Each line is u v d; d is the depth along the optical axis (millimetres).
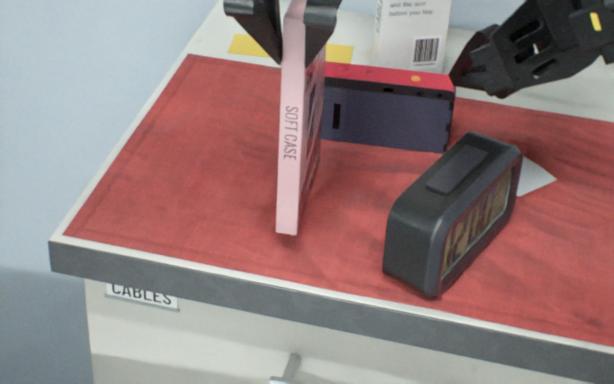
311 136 848
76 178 1433
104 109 1359
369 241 885
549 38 819
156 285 870
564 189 953
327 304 837
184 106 1032
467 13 1171
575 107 1061
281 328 905
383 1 1035
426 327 826
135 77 1321
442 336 827
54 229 1494
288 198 829
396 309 827
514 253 881
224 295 858
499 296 840
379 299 834
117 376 987
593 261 877
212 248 871
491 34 783
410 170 966
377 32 1065
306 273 852
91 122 1376
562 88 1087
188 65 1091
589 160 989
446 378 892
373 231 896
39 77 1356
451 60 1122
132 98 1340
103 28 1293
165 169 952
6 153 1438
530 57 804
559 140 1013
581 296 844
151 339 950
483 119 1035
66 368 1647
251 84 1067
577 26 776
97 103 1357
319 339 902
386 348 889
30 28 1318
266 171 956
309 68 784
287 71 766
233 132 1001
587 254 884
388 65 1077
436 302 832
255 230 891
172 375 969
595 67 1123
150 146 978
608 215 926
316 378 928
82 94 1355
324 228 896
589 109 1059
